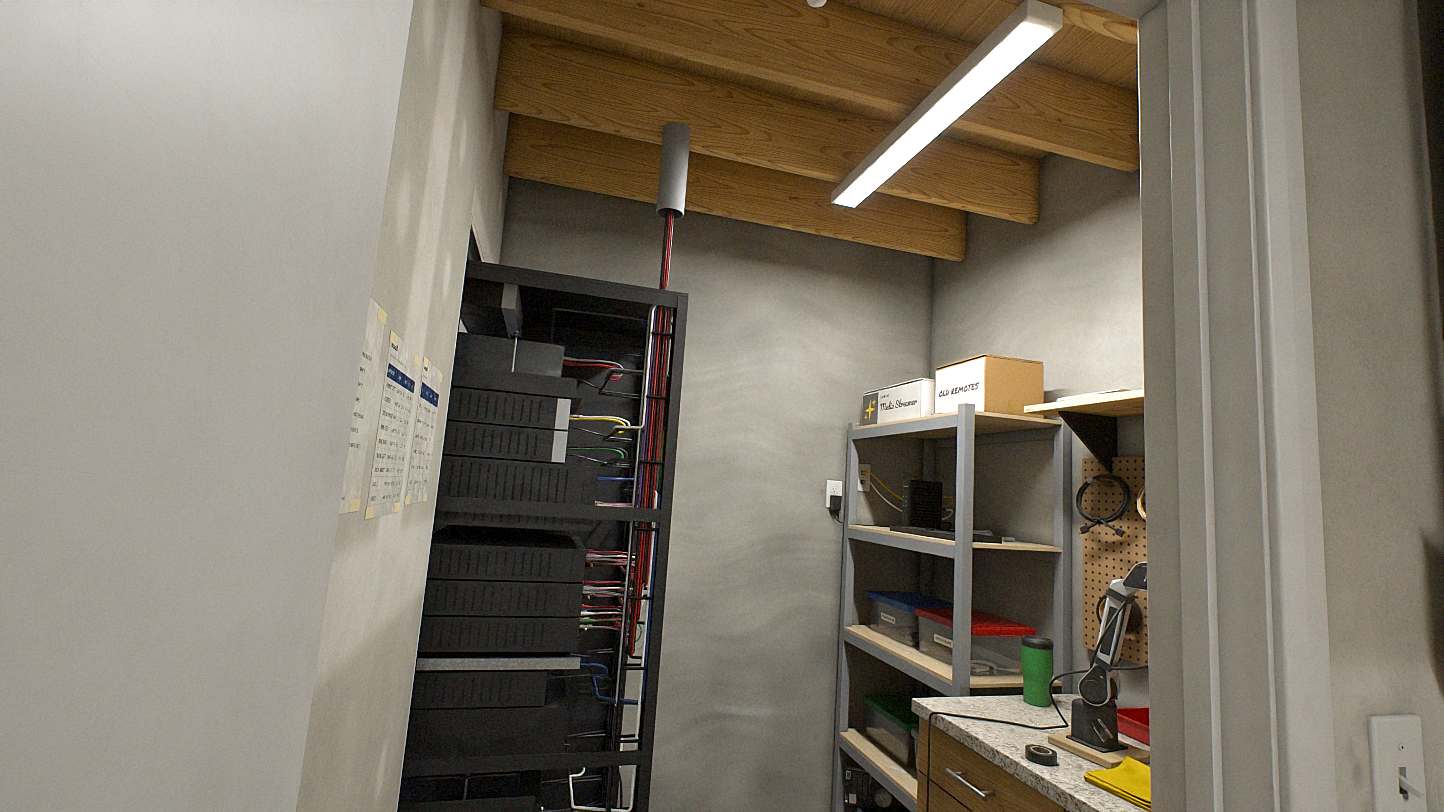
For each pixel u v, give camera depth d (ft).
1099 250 6.451
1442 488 2.157
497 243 7.225
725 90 6.383
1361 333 2.124
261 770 0.954
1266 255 2.000
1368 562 2.019
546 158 7.146
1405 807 1.930
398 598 3.856
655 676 5.316
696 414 8.128
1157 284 2.334
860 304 8.966
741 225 8.580
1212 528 2.043
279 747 1.024
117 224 0.502
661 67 6.215
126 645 0.576
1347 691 1.934
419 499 4.182
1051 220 7.138
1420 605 2.065
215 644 0.755
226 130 0.651
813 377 8.643
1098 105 5.980
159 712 0.645
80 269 0.467
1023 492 7.130
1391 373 2.146
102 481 0.518
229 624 0.787
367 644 3.220
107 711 0.558
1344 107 2.225
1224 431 2.050
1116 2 2.456
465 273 5.229
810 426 8.555
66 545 0.484
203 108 0.605
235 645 0.812
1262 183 2.033
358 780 3.330
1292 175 2.044
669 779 7.564
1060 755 4.497
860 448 8.729
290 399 0.907
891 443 8.872
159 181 0.549
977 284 8.299
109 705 0.560
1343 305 2.114
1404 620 2.037
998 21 5.370
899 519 8.782
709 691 7.806
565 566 5.409
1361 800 1.903
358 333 1.219
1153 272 2.355
